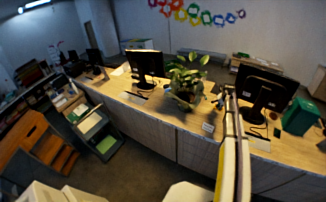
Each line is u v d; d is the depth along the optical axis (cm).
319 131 54.9
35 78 214.6
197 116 90.3
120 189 124.8
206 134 77.0
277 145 59.7
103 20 414.3
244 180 27.0
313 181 39.8
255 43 264.7
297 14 150.6
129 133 167.1
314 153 44.8
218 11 268.2
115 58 518.8
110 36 469.5
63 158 132.1
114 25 471.3
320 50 151.4
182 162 130.4
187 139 92.5
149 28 420.0
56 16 469.6
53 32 496.5
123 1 388.9
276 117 76.3
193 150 98.7
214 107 94.8
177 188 40.5
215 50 347.3
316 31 137.2
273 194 75.6
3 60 246.0
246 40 275.2
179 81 79.4
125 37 509.9
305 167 41.4
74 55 201.6
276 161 52.1
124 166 150.2
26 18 328.5
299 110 52.7
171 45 421.2
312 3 108.2
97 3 361.7
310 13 125.6
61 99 154.8
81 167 146.7
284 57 232.8
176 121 88.6
